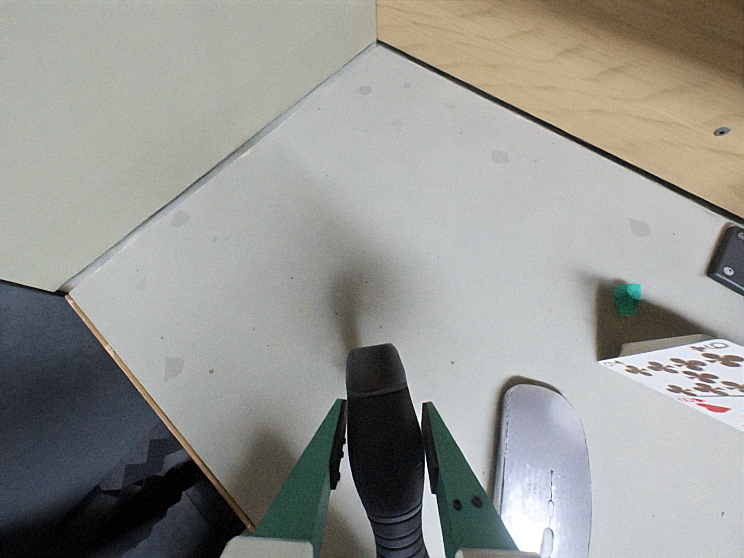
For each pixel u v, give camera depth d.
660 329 0.229
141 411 0.458
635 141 0.272
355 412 0.115
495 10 0.267
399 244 0.263
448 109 0.327
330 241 0.266
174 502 0.770
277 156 0.306
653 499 0.188
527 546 0.165
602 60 0.244
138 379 0.224
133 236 0.289
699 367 0.167
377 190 0.286
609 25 0.226
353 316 0.238
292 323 0.237
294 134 0.318
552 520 0.166
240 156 0.308
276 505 0.084
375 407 0.112
